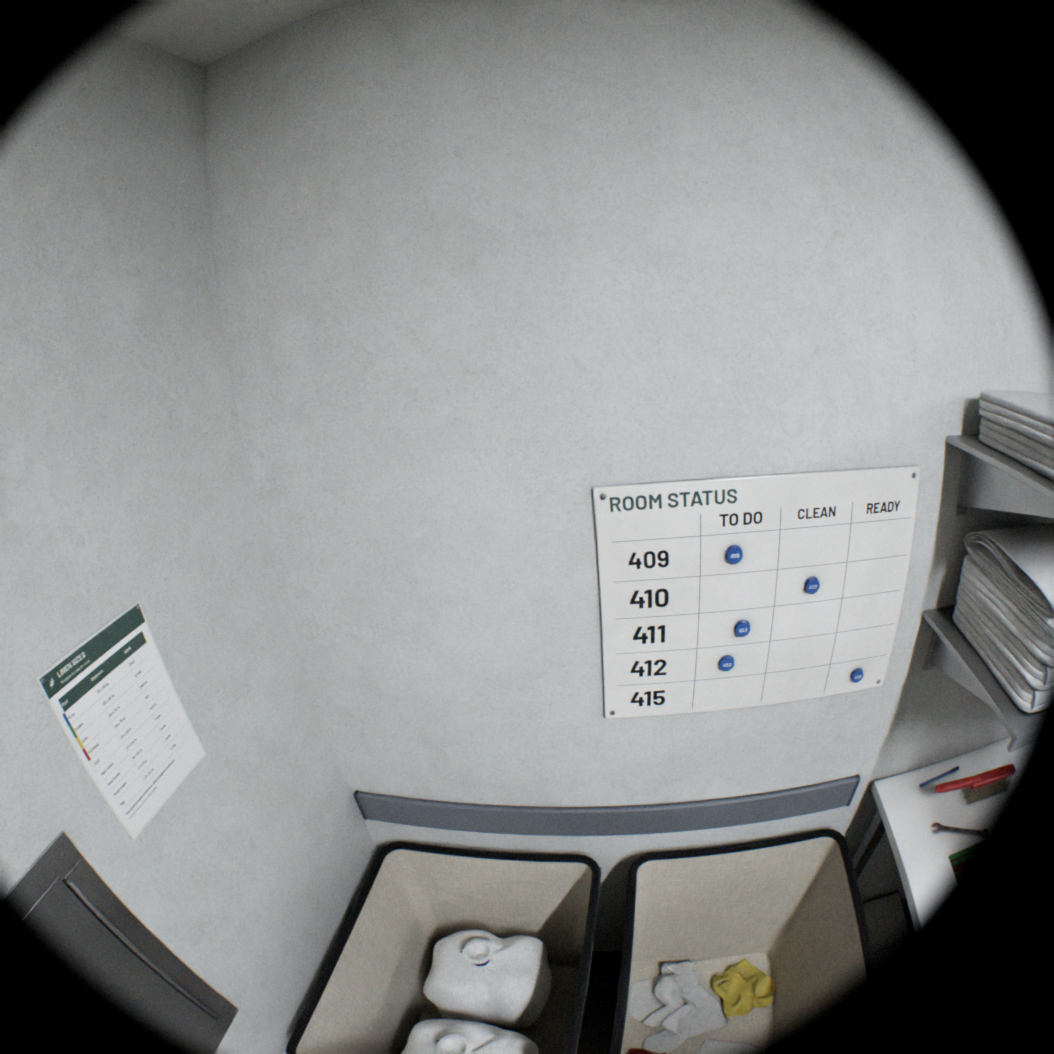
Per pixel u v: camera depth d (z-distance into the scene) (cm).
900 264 60.6
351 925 96.1
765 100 57.5
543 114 67.3
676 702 93.6
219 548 88.5
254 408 94.1
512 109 67.9
